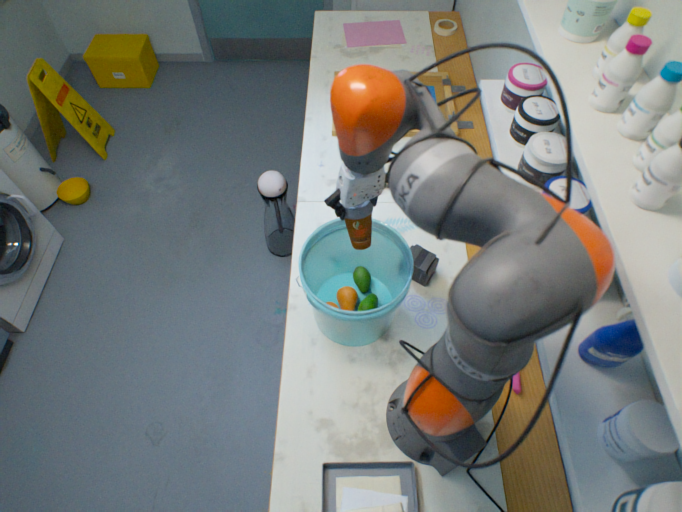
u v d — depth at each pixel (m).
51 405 2.115
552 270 0.507
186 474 1.950
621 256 0.642
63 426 2.063
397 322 1.394
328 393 1.277
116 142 3.073
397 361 1.326
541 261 0.511
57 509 1.881
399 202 0.666
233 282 2.467
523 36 1.493
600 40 0.929
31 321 2.351
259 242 2.610
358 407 1.256
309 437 1.214
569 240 0.530
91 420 2.076
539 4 1.006
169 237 2.636
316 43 2.203
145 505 1.886
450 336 0.726
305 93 3.335
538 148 1.047
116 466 1.969
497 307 0.508
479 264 0.536
